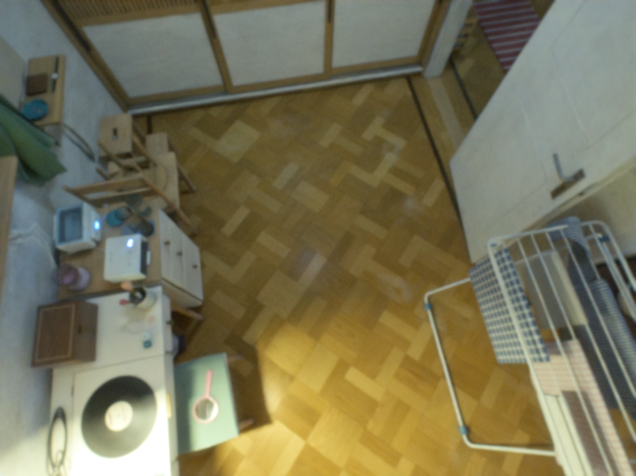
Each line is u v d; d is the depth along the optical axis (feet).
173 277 5.748
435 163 8.766
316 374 6.999
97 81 7.739
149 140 7.978
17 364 4.280
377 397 6.863
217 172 8.605
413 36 8.696
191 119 9.156
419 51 9.149
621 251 5.006
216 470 6.403
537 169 5.446
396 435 6.635
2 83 4.629
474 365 7.092
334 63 8.983
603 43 4.150
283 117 9.212
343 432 6.642
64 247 5.027
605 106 4.168
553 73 4.993
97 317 4.926
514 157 6.025
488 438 6.634
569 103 4.713
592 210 5.240
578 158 4.620
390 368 7.054
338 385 6.932
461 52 10.093
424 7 8.007
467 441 6.515
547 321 5.066
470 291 7.628
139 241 5.062
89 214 5.265
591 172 4.423
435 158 8.818
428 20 8.352
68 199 5.906
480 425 6.710
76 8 6.545
